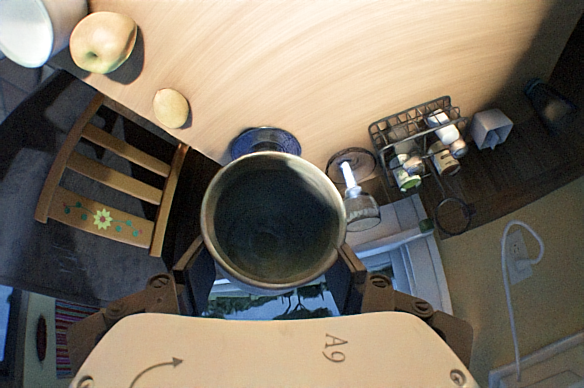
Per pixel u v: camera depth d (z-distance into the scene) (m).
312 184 0.130
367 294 0.068
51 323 0.828
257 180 0.142
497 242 0.293
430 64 0.190
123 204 0.669
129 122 0.752
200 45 0.160
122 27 0.084
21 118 0.231
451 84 0.214
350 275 0.083
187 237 0.908
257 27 0.154
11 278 0.176
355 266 0.084
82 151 0.513
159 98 0.177
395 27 0.151
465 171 0.378
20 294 0.615
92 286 0.453
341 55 0.192
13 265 0.193
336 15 0.145
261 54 0.185
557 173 0.202
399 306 0.067
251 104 0.249
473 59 0.162
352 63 0.202
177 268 0.073
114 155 0.662
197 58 0.173
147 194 0.511
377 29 0.157
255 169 0.125
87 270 0.455
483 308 0.268
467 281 0.312
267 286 0.087
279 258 0.167
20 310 0.562
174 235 0.870
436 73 0.201
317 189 0.129
